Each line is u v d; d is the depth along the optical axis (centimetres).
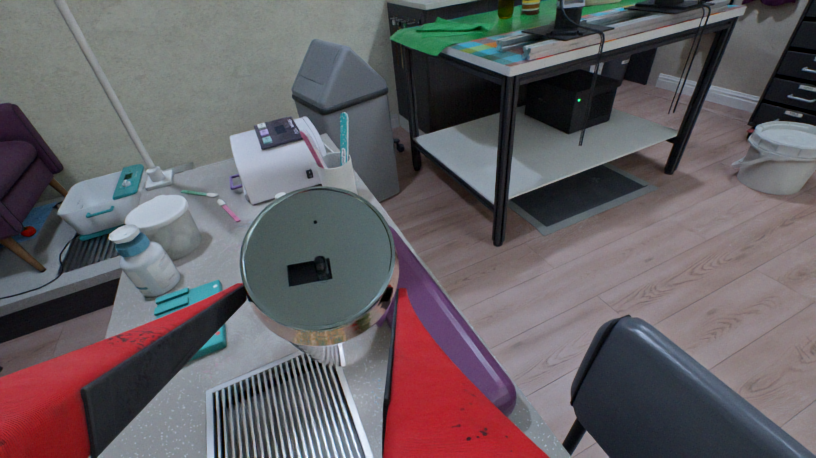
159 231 67.6
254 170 78.4
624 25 135.5
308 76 175.7
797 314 131.3
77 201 189.0
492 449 6.7
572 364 125.0
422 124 257.9
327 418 43.5
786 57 198.7
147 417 45.5
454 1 206.6
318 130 180.0
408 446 6.7
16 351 153.4
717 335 128.0
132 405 9.9
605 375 41.7
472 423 7.4
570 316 140.1
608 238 171.5
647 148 232.1
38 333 160.1
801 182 178.6
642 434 38.8
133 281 59.9
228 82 232.2
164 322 12.0
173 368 11.6
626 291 146.7
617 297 144.8
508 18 186.0
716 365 119.9
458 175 185.1
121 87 211.2
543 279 155.8
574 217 185.6
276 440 42.1
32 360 148.9
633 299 143.3
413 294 49.6
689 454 34.5
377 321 16.3
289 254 14.9
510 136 140.7
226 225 76.8
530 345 132.1
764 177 183.1
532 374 123.6
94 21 192.1
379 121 186.6
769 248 157.0
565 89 198.4
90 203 198.2
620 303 142.5
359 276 14.9
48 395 8.0
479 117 258.3
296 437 41.9
